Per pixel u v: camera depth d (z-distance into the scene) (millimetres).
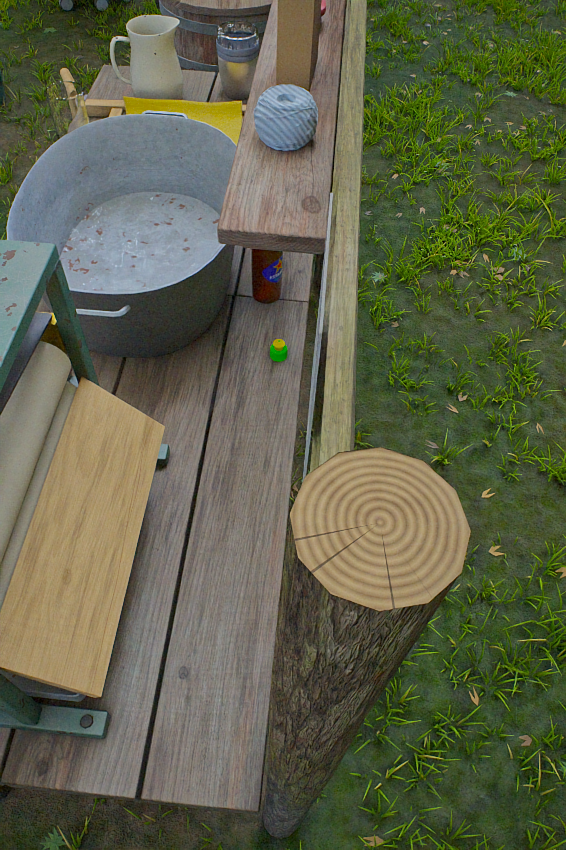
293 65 921
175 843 1379
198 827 1398
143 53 1608
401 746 1508
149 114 1335
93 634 789
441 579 247
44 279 730
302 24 874
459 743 1516
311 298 2330
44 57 3314
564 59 3448
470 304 2366
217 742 848
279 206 793
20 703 768
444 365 2190
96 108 1675
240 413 1156
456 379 2157
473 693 1582
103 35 3435
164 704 872
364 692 355
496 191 2775
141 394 1173
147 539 1010
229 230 767
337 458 277
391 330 2274
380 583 246
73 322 833
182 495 1057
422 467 276
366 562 250
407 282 2419
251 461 1099
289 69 926
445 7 3837
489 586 1744
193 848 1375
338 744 493
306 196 807
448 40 3583
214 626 936
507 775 1478
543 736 1529
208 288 1151
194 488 1068
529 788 1435
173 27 1597
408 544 255
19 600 736
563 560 1796
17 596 736
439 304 2359
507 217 2673
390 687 1584
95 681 770
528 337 2282
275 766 650
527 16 3815
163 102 1667
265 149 863
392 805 1420
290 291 1339
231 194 804
